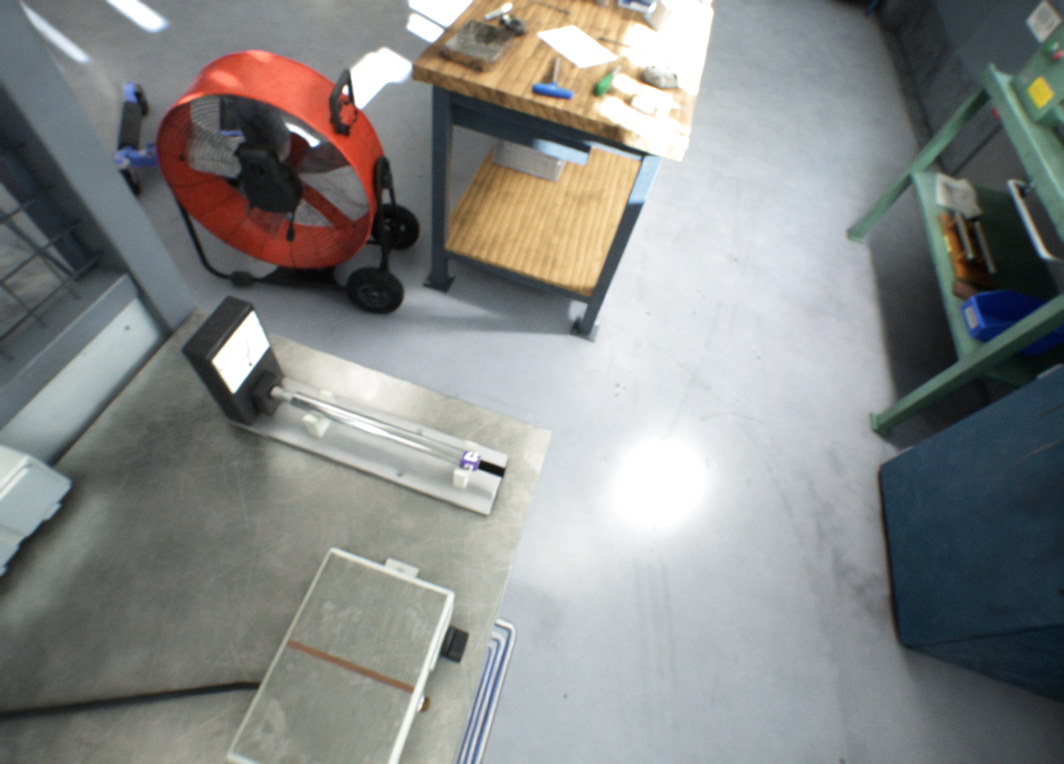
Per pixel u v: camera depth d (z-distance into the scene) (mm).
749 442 1857
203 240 2003
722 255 2407
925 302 2445
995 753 1412
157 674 534
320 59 2842
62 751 491
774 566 1615
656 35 1626
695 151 2872
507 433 750
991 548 1334
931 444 1644
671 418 1864
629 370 1955
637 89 1410
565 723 1306
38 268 740
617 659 1405
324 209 1696
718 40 3768
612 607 1479
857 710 1421
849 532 1718
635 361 1983
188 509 628
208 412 700
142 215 647
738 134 3049
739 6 4214
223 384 595
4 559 549
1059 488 1216
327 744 465
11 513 540
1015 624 1214
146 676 532
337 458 682
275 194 1560
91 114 2317
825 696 1429
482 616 612
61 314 615
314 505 654
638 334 2060
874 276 2495
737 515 1693
